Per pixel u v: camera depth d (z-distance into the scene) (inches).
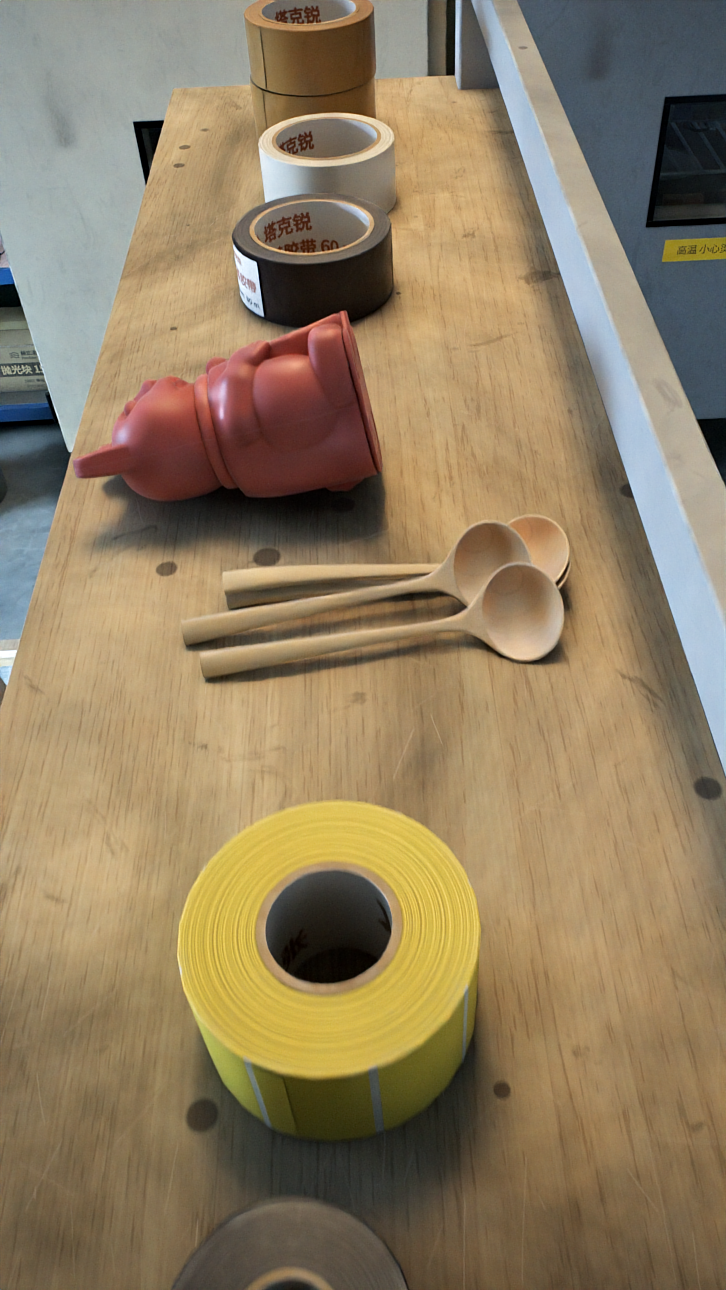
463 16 36.38
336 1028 11.91
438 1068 12.74
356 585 19.58
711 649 13.50
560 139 23.61
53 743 17.57
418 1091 12.72
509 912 15.18
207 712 17.95
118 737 17.62
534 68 26.83
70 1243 12.35
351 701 18.04
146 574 20.43
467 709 17.85
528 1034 13.93
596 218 20.81
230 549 20.87
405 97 37.74
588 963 14.61
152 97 78.95
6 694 18.36
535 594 18.69
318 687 18.28
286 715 17.86
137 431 19.85
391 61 77.98
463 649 18.82
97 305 90.99
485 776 16.87
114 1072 13.73
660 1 75.99
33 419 124.53
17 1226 12.49
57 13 74.57
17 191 83.53
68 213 85.02
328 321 19.85
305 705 18.00
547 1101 13.33
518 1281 11.96
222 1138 13.12
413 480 22.26
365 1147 13.00
